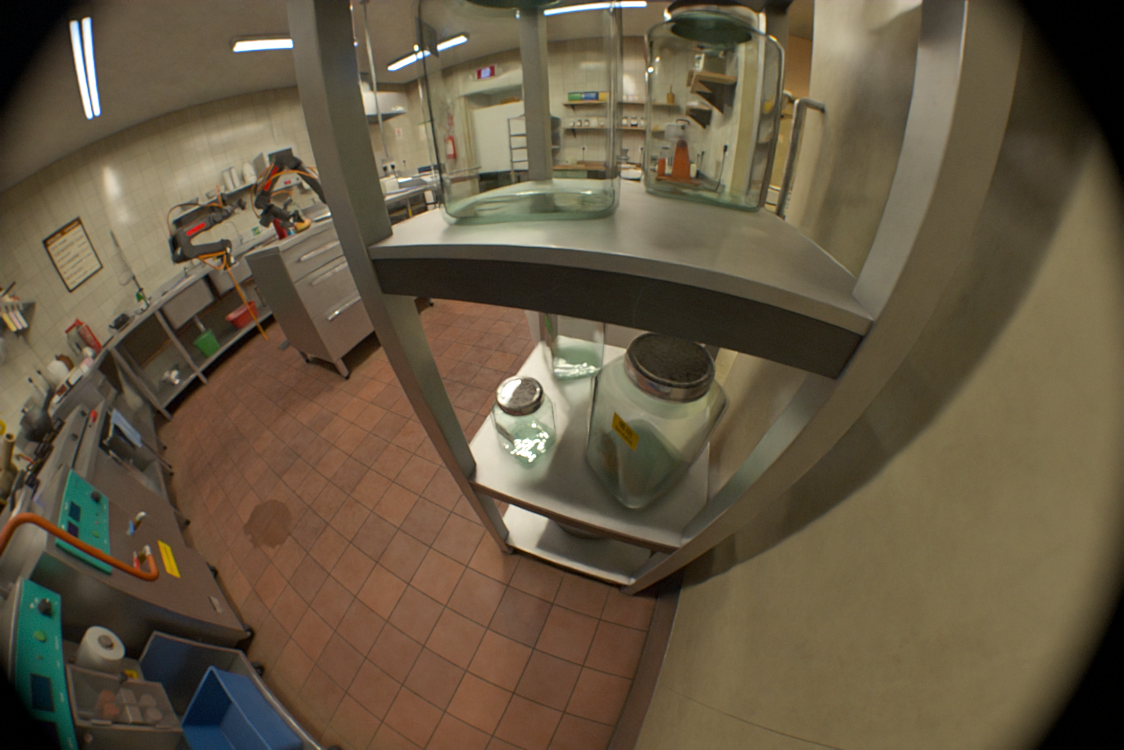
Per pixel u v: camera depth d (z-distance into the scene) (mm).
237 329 2006
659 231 186
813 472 268
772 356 149
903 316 88
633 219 213
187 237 538
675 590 610
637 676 547
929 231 57
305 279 1123
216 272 1539
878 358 110
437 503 1008
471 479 488
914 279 74
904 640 64
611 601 743
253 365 1785
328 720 399
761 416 468
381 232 219
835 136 215
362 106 146
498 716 497
